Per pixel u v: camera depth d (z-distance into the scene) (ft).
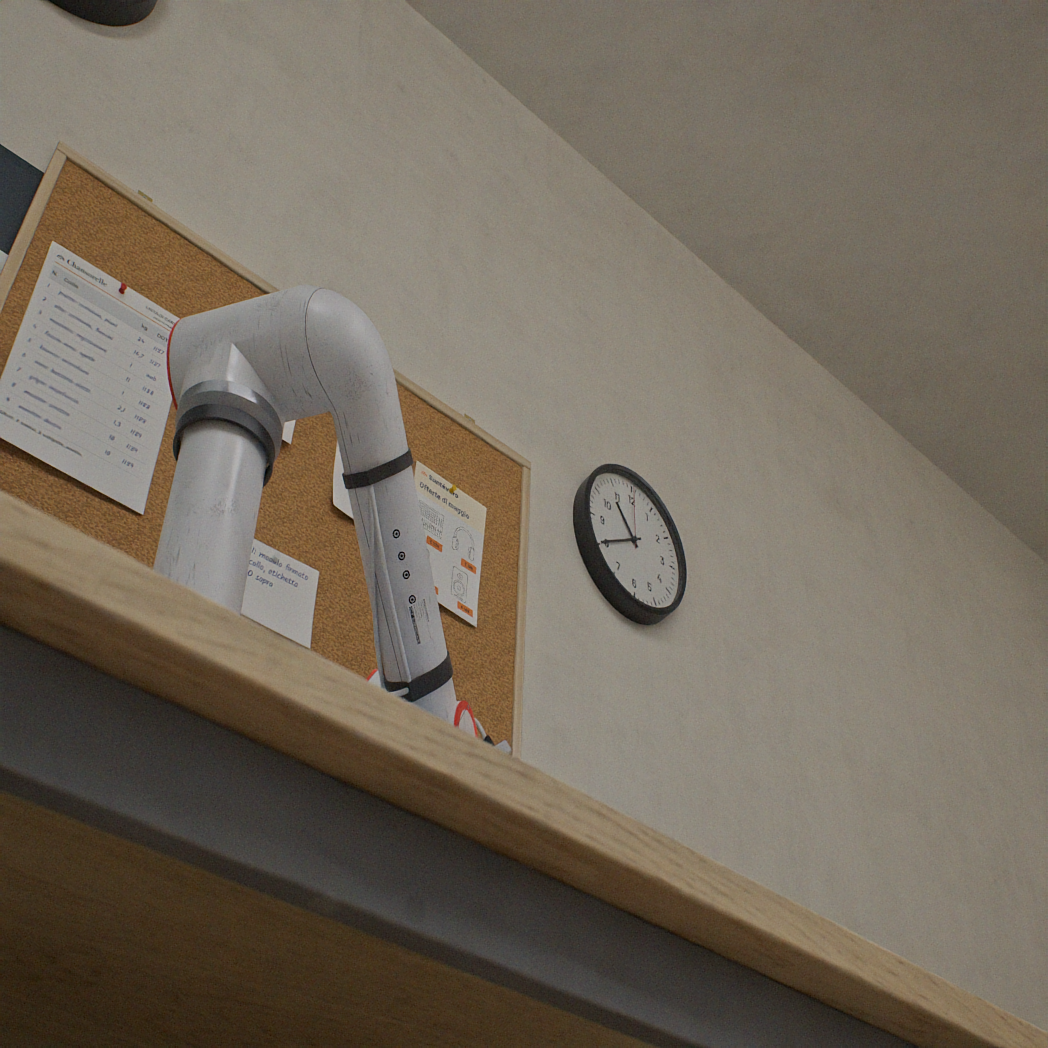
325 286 6.003
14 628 1.499
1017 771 9.108
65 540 1.474
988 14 7.774
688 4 7.800
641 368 7.857
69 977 2.345
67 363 4.654
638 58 8.083
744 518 7.919
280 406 3.775
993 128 8.360
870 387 10.140
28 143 5.071
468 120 7.734
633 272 8.386
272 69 6.507
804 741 7.209
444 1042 2.533
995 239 9.022
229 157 5.933
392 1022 2.458
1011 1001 7.532
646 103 8.320
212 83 6.098
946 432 10.486
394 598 3.854
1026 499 11.064
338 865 1.671
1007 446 10.582
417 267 6.621
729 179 8.733
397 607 3.860
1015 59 7.989
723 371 8.672
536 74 8.194
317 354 3.676
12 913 2.133
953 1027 2.365
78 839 1.913
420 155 7.151
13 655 1.480
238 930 2.150
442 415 6.130
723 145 8.534
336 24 7.153
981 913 7.764
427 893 1.755
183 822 1.538
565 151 8.489
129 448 4.682
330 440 5.481
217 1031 2.536
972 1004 2.440
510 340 6.937
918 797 7.870
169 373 3.786
